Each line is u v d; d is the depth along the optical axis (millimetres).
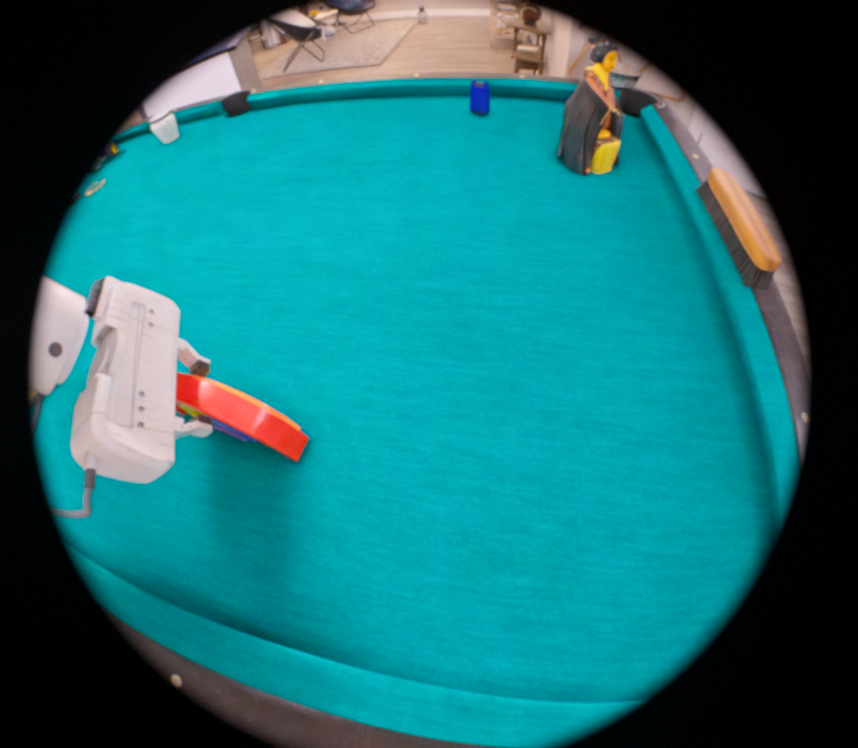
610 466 364
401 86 835
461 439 393
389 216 602
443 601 316
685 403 390
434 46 3327
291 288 534
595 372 421
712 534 317
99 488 395
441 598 318
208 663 264
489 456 381
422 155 699
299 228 608
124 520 373
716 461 353
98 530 368
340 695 251
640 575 309
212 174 757
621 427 384
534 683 274
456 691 250
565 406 402
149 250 632
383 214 606
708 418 378
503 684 277
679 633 277
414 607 315
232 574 340
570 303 476
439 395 423
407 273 529
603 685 265
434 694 248
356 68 3103
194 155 831
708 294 467
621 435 379
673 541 320
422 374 439
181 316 529
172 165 821
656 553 317
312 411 426
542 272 508
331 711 245
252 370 464
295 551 348
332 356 464
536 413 401
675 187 599
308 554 346
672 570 307
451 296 499
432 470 379
